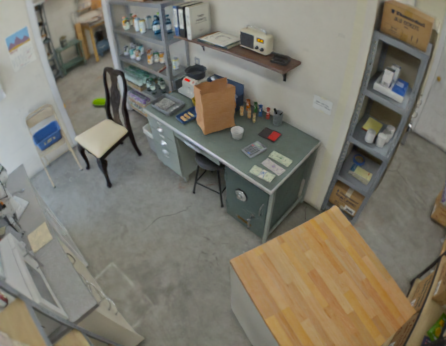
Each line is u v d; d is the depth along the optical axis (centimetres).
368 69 153.5
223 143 203.4
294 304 110.3
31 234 133.5
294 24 160.0
